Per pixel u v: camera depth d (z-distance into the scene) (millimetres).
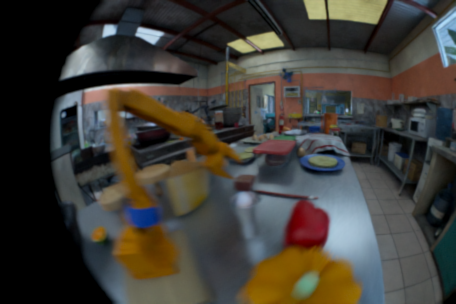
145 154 962
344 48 2826
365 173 2300
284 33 2364
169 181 204
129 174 89
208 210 267
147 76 1544
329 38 2348
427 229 624
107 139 1390
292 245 151
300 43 2989
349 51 2802
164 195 289
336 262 92
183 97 3695
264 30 2370
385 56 2444
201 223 223
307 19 1858
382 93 2770
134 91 88
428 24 519
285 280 80
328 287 67
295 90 3477
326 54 3048
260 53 3652
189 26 1563
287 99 3729
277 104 3862
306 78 3409
